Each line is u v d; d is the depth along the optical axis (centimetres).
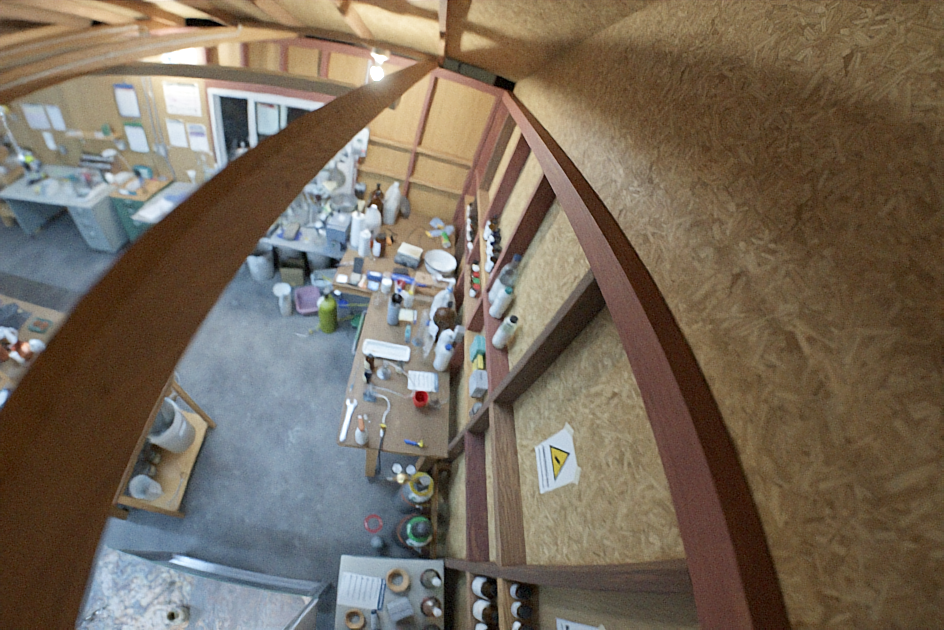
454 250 282.4
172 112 184.3
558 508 73.4
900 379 17.1
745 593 21.7
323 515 185.2
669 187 56.7
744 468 33.2
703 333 45.3
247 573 128.9
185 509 146.9
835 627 14.8
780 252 33.1
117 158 199.1
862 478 18.6
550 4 84.2
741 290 39.2
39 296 160.7
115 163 198.6
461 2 101.5
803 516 23.6
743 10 34.3
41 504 6.5
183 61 154.5
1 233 158.7
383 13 129.6
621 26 77.1
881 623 11.0
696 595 26.8
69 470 8.5
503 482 94.6
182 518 141.4
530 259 126.6
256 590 93.4
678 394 39.5
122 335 12.6
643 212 64.3
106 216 196.3
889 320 18.9
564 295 94.6
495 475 96.1
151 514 133.5
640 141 67.0
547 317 103.0
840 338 24.3
